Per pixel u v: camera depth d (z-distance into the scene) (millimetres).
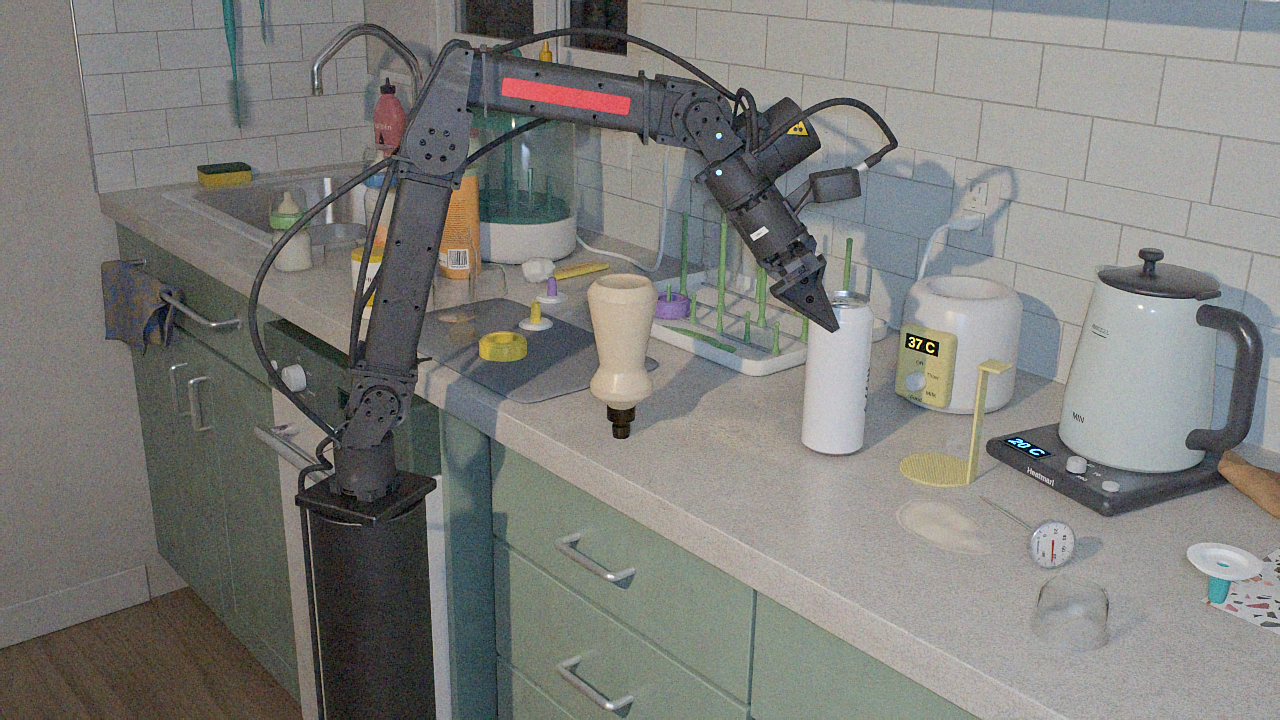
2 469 2435
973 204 1550
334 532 1225
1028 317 1523
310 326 1750
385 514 1219
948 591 1036
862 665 1057
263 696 2386
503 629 1544
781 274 1196
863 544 1111
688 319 1686
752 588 1150
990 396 1389
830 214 1740
